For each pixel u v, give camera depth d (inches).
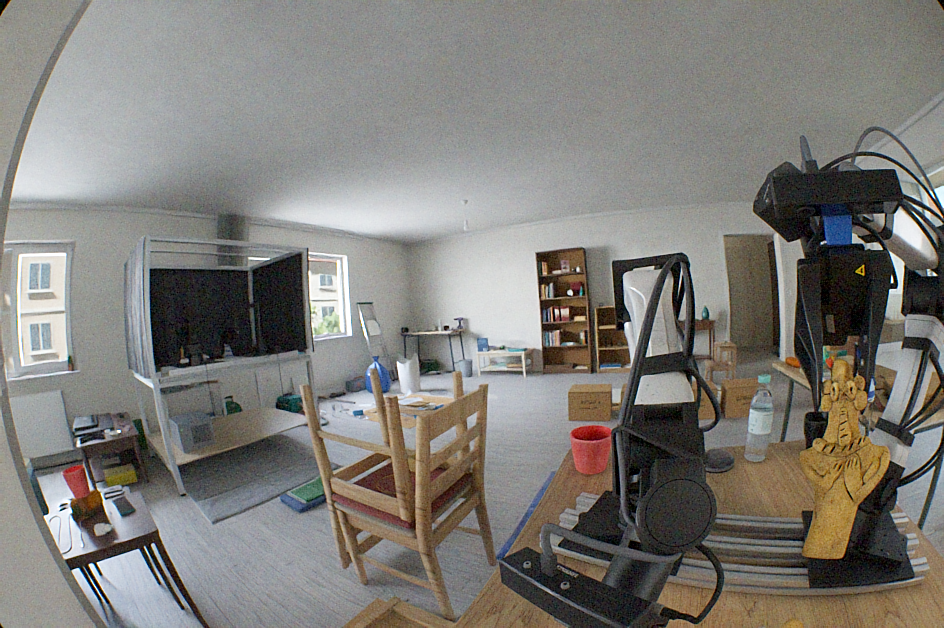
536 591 7.30
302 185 124.23
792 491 16.79
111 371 84.55
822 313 7.64
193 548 44.45
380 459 56.69
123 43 23.91
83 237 71.44
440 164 124.45
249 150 85.49
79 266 70.91
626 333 18.05
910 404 6.12
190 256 122.54
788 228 9.13
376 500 40.99
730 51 46.87
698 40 46.92
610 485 26.45
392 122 88.67
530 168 133.62
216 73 46.92
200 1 26.38
